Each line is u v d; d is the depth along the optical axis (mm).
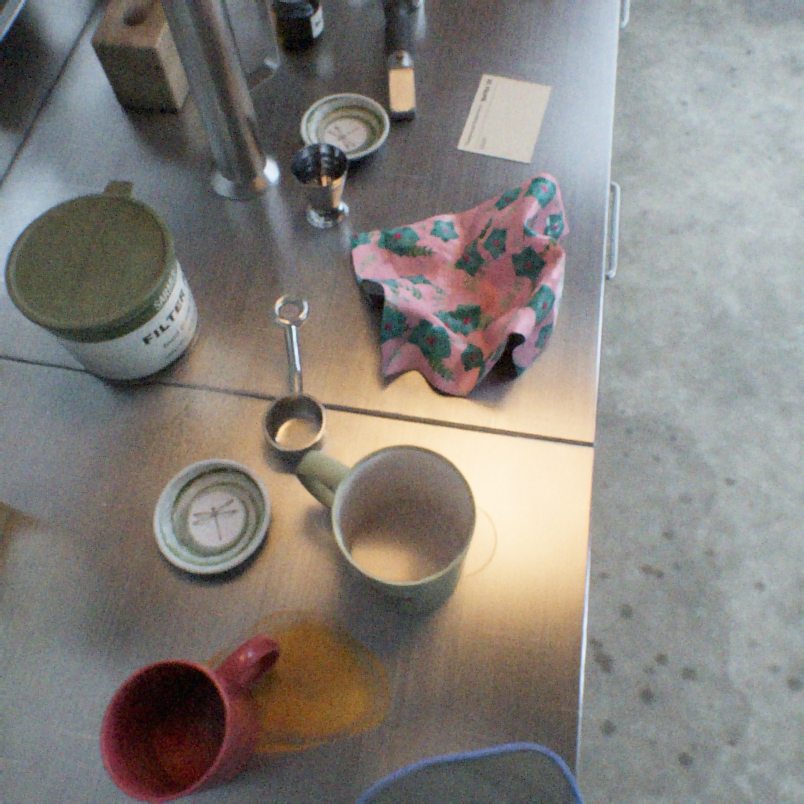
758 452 1523
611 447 1538
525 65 812
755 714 1301
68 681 535
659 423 1559
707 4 2157
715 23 2119
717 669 1336
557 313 648
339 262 698
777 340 1641
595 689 1328
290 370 613
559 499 586
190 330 642
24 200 746
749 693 1317
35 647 547
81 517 592
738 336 1649
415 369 643
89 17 872
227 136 675
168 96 775
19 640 550
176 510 580
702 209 1815
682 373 1611
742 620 1374
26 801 501
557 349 648
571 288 677
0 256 714
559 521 578
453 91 797
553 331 656
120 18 740
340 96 767
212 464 585
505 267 645
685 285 1715
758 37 2087
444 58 821
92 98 810
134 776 445
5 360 661
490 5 859
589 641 1365
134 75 757
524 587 556
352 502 519
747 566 1418
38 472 611
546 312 592
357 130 764
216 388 642
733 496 1482
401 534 574
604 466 1520
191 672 508
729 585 1403
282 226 720
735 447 1529
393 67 774
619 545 1444
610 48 820
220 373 648
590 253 694
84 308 547
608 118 772
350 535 556
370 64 820
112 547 580
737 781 1255
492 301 660
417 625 546
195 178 752
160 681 488
